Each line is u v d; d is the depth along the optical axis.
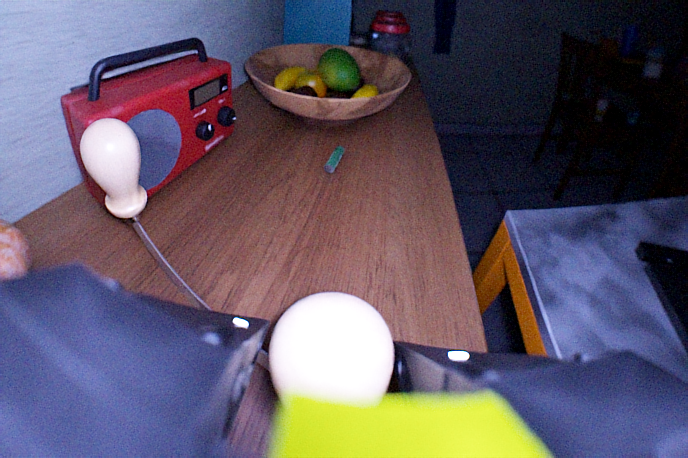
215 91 0.308
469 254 0.684
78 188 0.162
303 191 0.255
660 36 1.217
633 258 0.092
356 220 0.215
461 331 0.089
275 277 0.140
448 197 0.243
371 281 0.142
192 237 0.162
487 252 0.203
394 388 0.060
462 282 0.130
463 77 1.656
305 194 0.251
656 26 1.229
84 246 0.109
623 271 0.087
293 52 0.596
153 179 0.194
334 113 0.342
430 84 1.709
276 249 0.170
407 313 0.110
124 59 0.204
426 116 0.460
